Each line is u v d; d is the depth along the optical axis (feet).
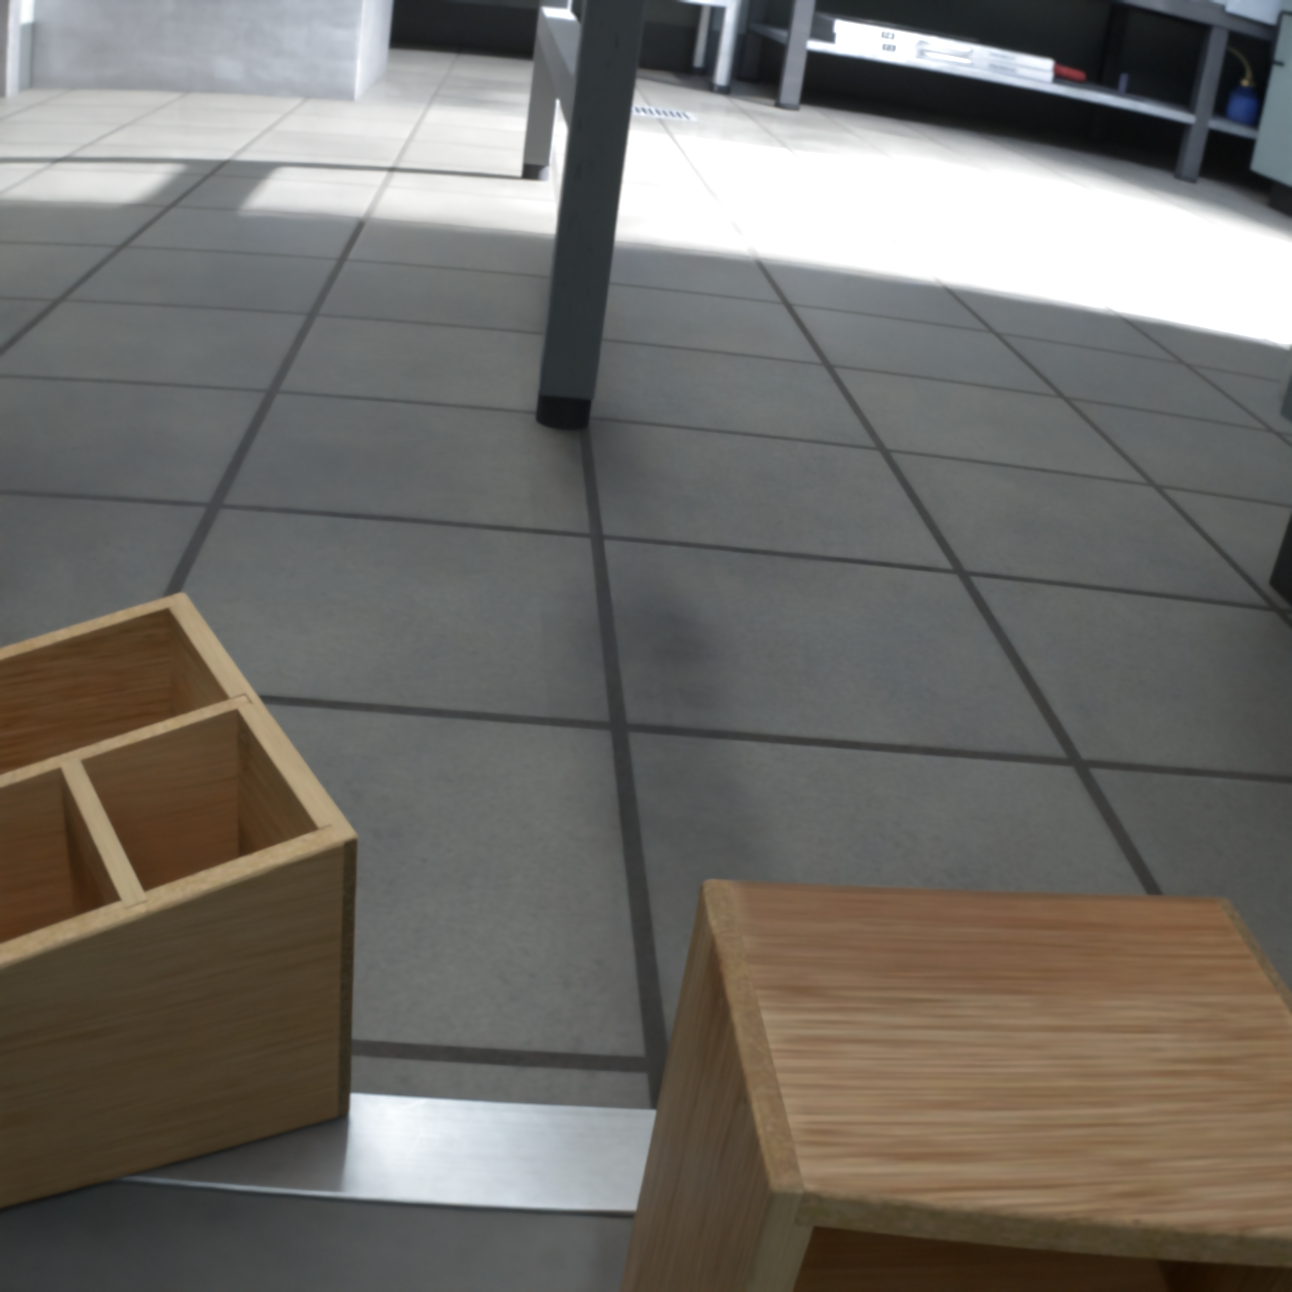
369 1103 1.321
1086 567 2.738
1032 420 3.576
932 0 11.427
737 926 0.848
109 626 1.425
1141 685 2.315
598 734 1.963
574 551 2.480
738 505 2.767
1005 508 2.963
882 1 11.423
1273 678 2.416
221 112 6.788
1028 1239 0.683
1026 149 10.008
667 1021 1.483
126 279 3.754
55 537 2.295
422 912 1.587
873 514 2.822
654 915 1.634
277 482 2.597
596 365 2.956
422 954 1.526
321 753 1.837
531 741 1.926
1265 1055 0.796
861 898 0.887
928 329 4.285
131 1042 1.129
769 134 8.260
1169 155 12.182
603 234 2.816
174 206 4.653
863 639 2.323
